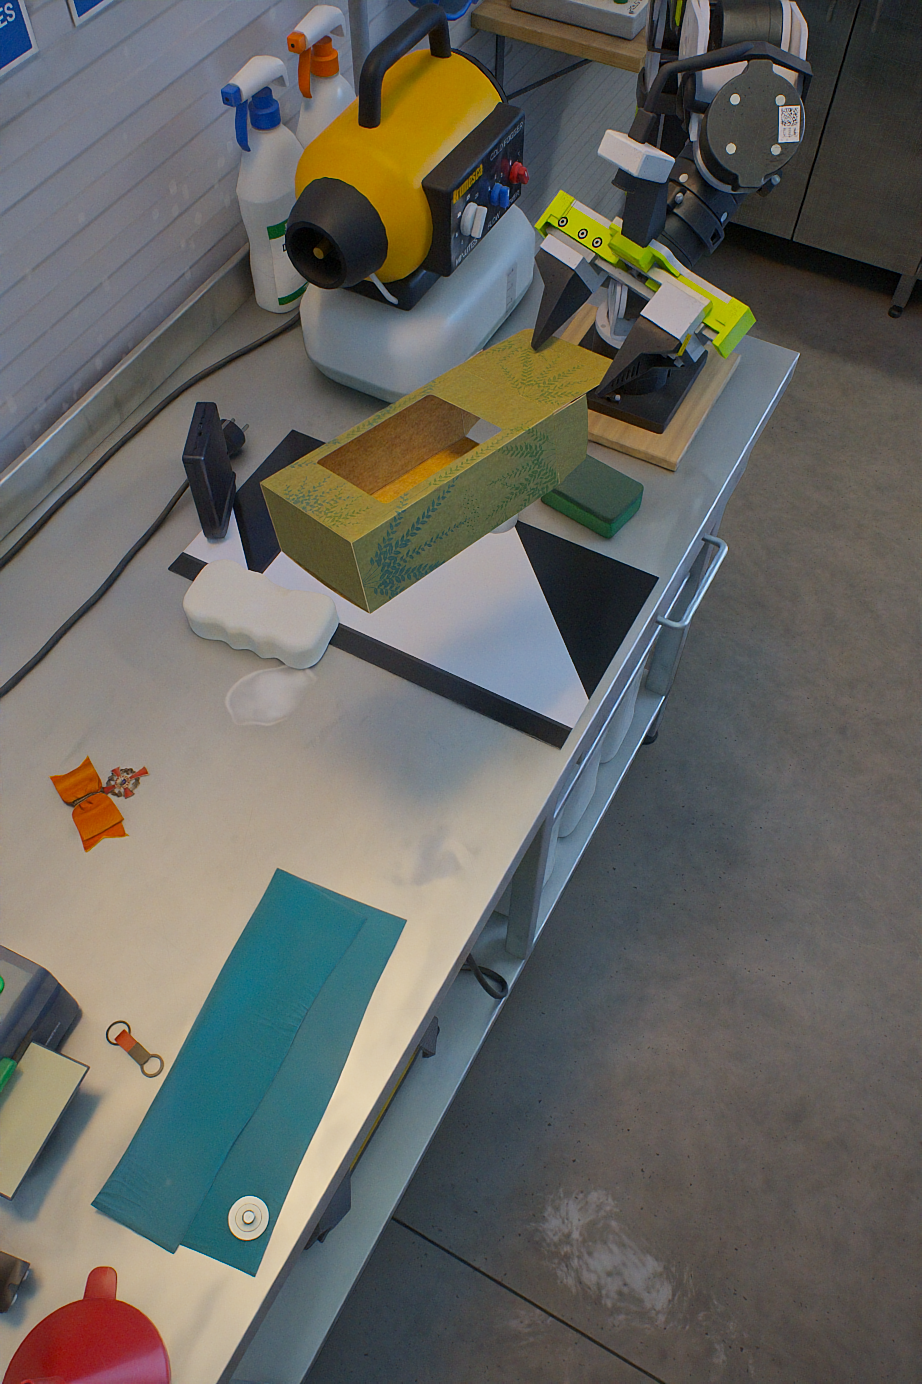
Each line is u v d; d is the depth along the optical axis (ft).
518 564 3.745
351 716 3.420
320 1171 2.697
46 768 3.318
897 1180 5.365
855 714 6.841
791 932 6.061
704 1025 5.779
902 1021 5.792
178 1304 2.540
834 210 8.416
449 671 3.502
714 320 2.454
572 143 7.272
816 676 6.997
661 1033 5.756
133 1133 2.745
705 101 2.356
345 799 3.261
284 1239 2.614
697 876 6.243
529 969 5.944
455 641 3.567
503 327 4.438
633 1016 5.805
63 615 3.636
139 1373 2.392
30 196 3.440
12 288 3.527
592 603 3.653
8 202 3.374
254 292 4.559
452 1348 4.977
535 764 3.327
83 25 3.352
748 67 2.224
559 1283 5.120
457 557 3.762
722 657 7.078
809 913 6.121
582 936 6.047
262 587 3.536
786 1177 5.372
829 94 7.805
